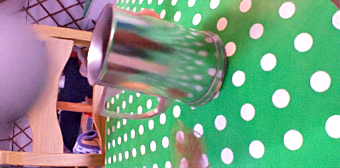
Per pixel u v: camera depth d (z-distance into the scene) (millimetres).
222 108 235
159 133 339
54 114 565
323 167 136
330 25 145
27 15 3362
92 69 233
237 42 229
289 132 166
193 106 271
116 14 178
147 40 188
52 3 3432
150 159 351
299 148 156
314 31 156
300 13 168
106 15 222
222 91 239
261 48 202
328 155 135
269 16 197
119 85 201
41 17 3527
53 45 608
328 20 146
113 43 171
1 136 3526
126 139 446
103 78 186
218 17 260
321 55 150
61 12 3623
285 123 170
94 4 3006
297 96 164
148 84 207
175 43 205
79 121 2676
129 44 178
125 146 446
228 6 247
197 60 219
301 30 167
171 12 360
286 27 180
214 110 245
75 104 1685
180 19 333
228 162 216
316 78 152
